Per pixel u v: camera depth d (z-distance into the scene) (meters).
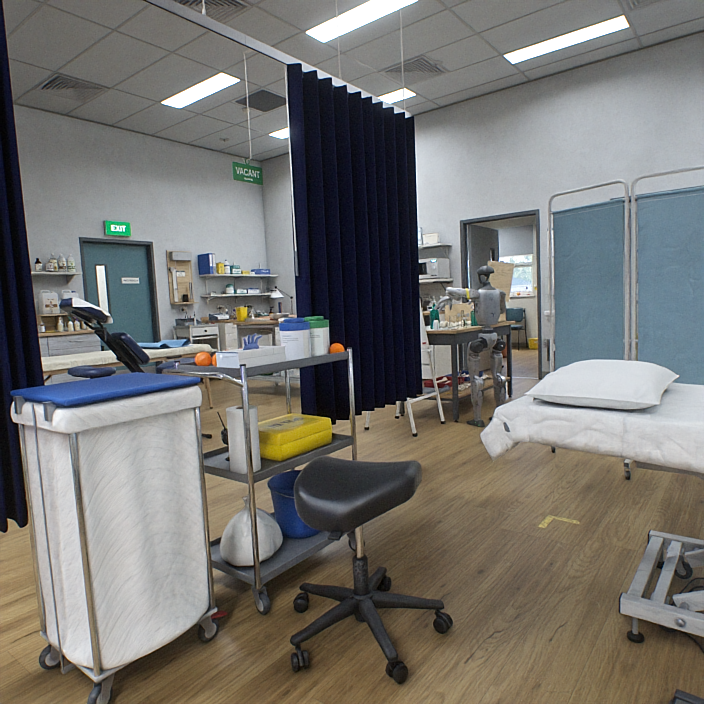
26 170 6.273
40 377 1.649
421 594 1.919
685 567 1.893
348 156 2.836
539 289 6.463
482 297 4.244
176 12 2.051
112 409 1.401
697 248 2.807
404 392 3.319
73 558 1.435
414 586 1.975
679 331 2.896
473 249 7.168
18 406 1.465
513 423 1.674
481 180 6.778
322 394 2.778
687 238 2.827
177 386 1.563
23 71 5.375
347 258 2.895
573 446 1.568
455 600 1.869
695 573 1.958
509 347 5.471
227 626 1.781
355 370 2.952
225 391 6.858
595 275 3.190
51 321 6.502
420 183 7.323
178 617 1.547
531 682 1.452
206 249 8.348
